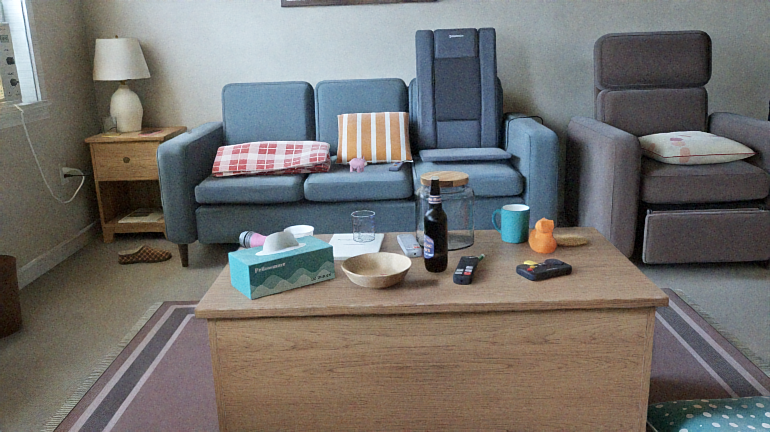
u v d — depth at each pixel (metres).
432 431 1.565
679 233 2.727
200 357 2.236
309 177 3.102
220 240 3.084
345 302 1.478
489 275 1.612
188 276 3.036
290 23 3.648
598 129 2.920
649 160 2.945
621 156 2.676
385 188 2.973
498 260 1.717
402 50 3.679
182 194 3.009
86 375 2.152
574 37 3.649
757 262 2.945
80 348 2.347
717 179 2.725
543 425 1.557
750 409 1.657
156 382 2.080
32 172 3.090
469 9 3.617
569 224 3.439
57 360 2.263
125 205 3.848
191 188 3.032
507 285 1.545
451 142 3.426
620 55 3.216
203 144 3.212
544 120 3.773
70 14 3.502
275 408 1.554
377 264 1.640
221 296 1.537
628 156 2.674
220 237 3.081
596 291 1.491
